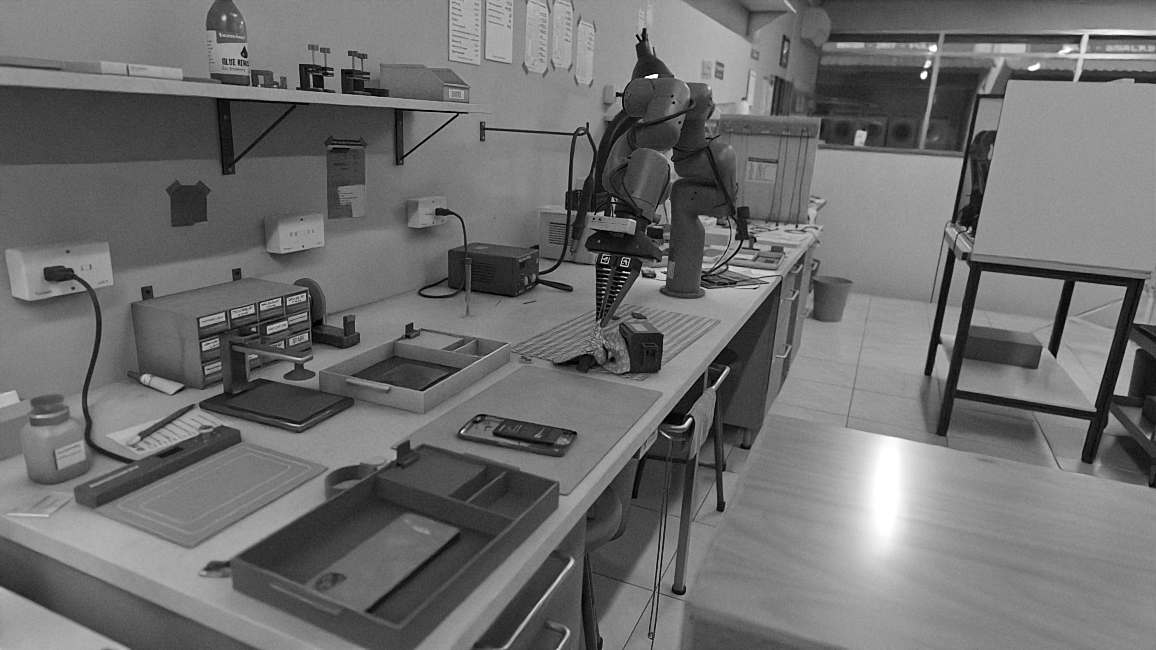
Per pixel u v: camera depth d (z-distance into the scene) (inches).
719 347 60.88
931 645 20.19
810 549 24.52
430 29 69.11
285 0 52.89
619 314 67.32
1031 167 105.72
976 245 110.88
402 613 25.61
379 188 65.92
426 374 48.21
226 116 49.50
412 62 67.41
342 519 31.25
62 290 40.26
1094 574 23.98
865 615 21.30
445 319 62.92
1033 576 23.68
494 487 33.12
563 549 36.04
